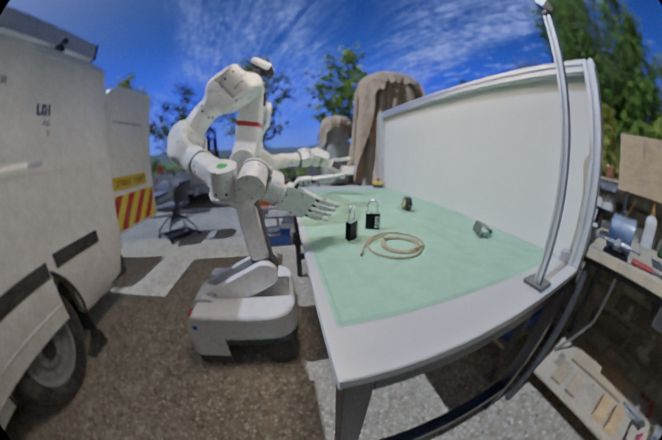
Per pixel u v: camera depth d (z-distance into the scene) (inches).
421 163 50.74
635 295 11.96
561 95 9.30
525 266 17.45
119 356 29.19
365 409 10.81
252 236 38.57
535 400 20.94
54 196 19.25
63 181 21.74
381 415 27.98
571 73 11.43
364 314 13.37
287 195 21.96
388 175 69.36
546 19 7.07
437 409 27.25
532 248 21.52
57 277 19.06
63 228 22.12
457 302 13.81
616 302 16.83
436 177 45.55
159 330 42.15
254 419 26.13
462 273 17.65
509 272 16.81
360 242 25.38
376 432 24.68
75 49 16.99
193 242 102.66
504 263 18.64
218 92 22.77
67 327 18.51
